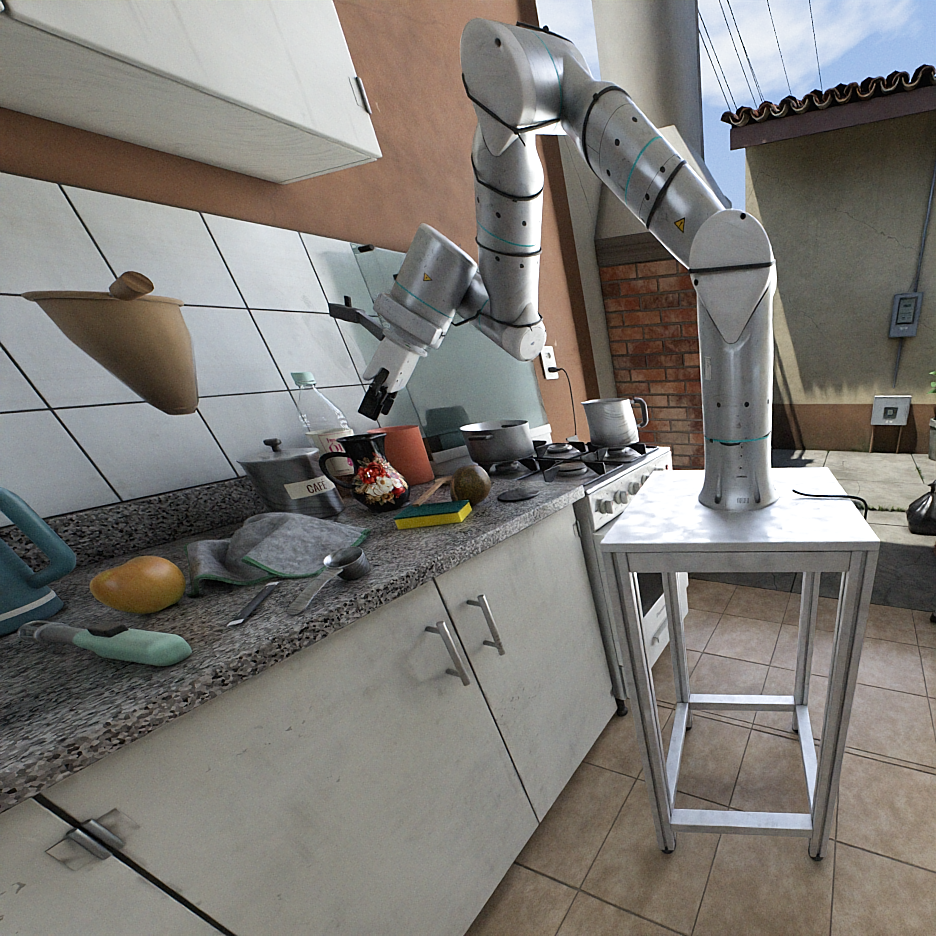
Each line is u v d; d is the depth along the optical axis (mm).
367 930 630
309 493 787
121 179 656
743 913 915
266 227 813
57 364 618
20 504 477
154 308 444
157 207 687
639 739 821
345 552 584
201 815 443
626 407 1262
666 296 1785
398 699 635
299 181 857
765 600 2052
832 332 4383
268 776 494
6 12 422
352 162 752
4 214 568
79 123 603
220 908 466
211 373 766
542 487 954
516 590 846
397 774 648
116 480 680
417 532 729
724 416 655
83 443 647
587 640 1117
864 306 4188
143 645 406
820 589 2126
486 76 526
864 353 4378
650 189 592
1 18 423
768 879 972
